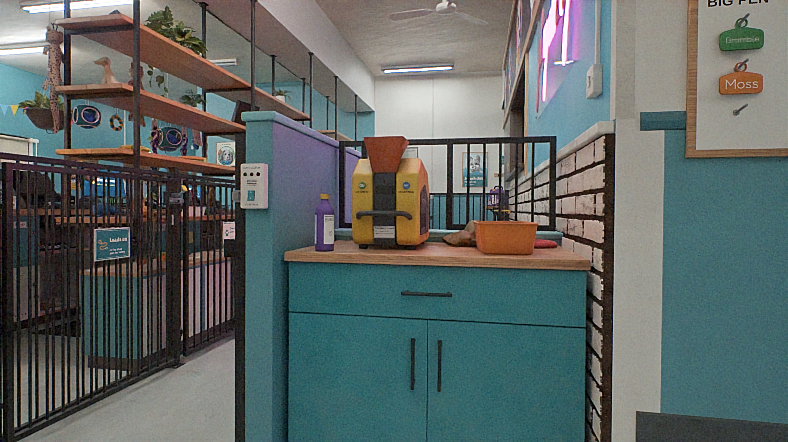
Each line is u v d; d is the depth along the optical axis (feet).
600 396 4.048
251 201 4.571
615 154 3.994
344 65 20.977
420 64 24.637
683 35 3.876
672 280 3.917
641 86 3.946
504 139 6.252
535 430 4.403
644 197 3.952
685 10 3.871
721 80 3.714
